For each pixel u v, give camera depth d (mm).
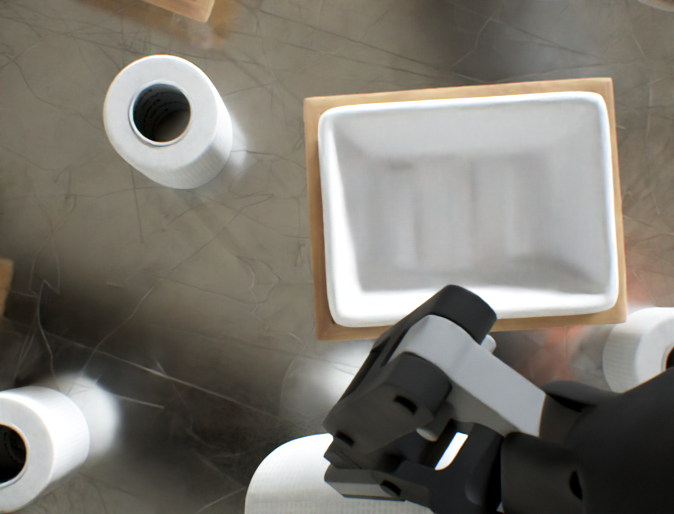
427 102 619
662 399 278
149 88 598
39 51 670
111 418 666
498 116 623
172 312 667
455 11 669
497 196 645
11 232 668
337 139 622
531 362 665
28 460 590
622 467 275
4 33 670
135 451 665
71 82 670
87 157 669
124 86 594
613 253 617
